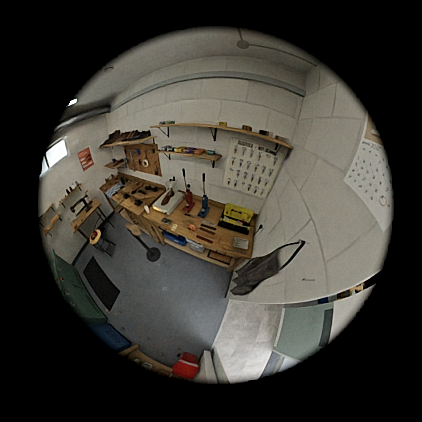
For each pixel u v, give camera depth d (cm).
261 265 59.2
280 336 57.5
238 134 83.1
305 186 44.9
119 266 123.7
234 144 89.2
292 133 64.0
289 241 47.7
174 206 130.9
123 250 148.8
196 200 150.0
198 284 138.5
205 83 55.4
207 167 116.4
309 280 20.4
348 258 10.8
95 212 144.4
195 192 147.0
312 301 97.1
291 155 68.4
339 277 11.0
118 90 49.3
